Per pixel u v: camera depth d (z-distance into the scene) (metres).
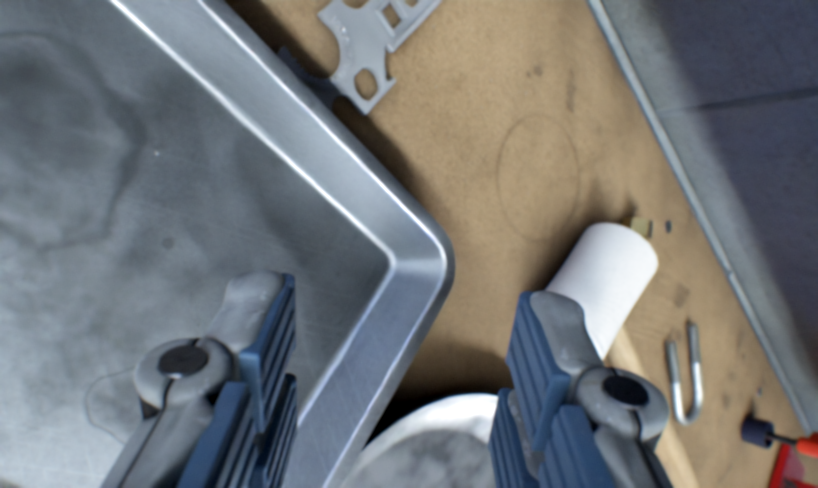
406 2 0.307
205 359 0.091
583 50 0.406
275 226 0.262
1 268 0.199
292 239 0.267
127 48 0.220
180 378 0.088
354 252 0.289
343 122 0.286
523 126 0.370
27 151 0.202
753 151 0.443
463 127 0.337
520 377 0.116
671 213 0.496
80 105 0.211
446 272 0.281
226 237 0.248
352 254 0.289
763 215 0.491
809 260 0.504
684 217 0.511
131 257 0.225
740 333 0.599
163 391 0.085
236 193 0.250
